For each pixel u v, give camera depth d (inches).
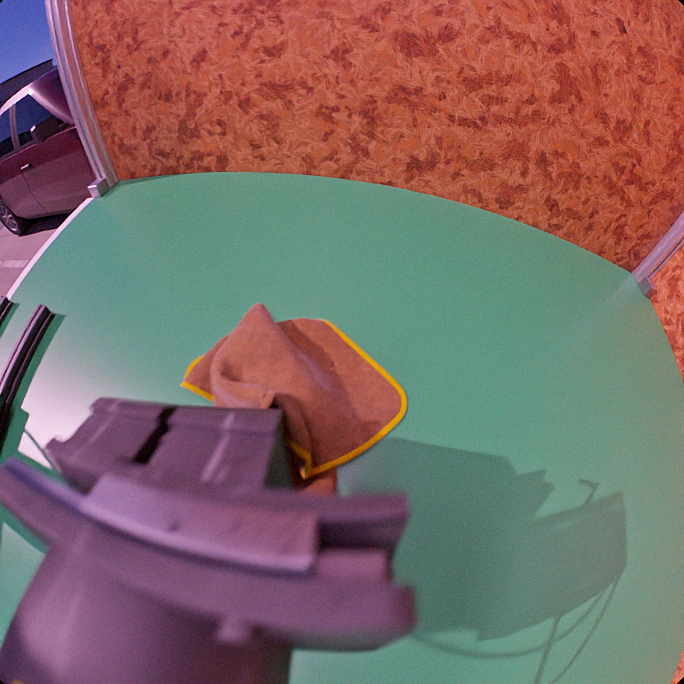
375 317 9.30
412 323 9.30
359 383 7.94
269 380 6.49
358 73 9.05
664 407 8.06
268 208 12.27
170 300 9.10
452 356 8.74
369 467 6.82
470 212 13.71
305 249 10.82
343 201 12.94
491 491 6.52
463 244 11.97
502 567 5.32
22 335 6.82
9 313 8.11
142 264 10.01
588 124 7.66
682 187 6.83
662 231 10.00
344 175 14.10
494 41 6.22
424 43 7.24
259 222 11.65
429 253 11.32
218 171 14.41
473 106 9.32
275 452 2.10
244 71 9.09
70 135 35.60
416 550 5.70
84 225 11.70
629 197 9.66
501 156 11.11
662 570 3.77
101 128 10.70
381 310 9.48
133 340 8.13
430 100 9.63
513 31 5.45
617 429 7.51
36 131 25.52
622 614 3.34
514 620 4.34
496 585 5.04
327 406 6.67
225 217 11.80
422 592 5.07
